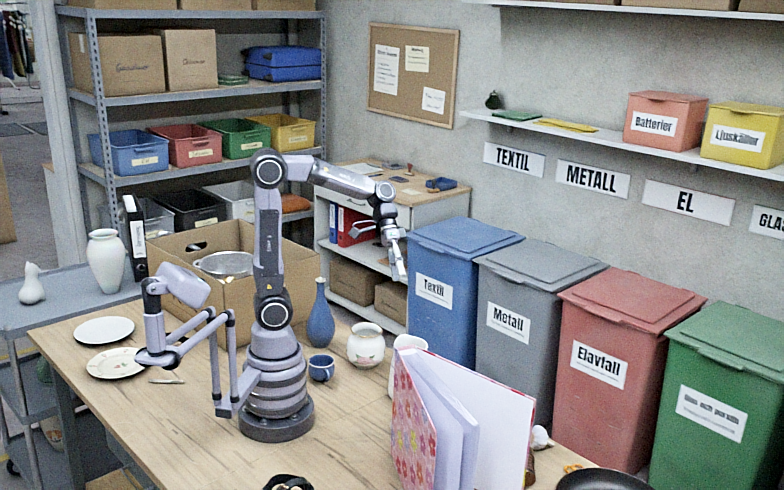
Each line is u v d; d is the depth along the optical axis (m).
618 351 2.740
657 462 2.766
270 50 4.207
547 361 3.119
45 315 2.434
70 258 4.124
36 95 11.092
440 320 3.487
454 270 3.315
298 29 4.696
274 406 1.713
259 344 1.677
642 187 3.120
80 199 3.991
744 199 2.805
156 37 3.632
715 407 2.507
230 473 1.621
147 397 1.898
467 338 3.456
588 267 3.151
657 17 2.890
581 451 3.025
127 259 2.945
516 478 1.503
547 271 3.064
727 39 2.709
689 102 2.659
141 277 2.729
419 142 4.097
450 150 3.929
